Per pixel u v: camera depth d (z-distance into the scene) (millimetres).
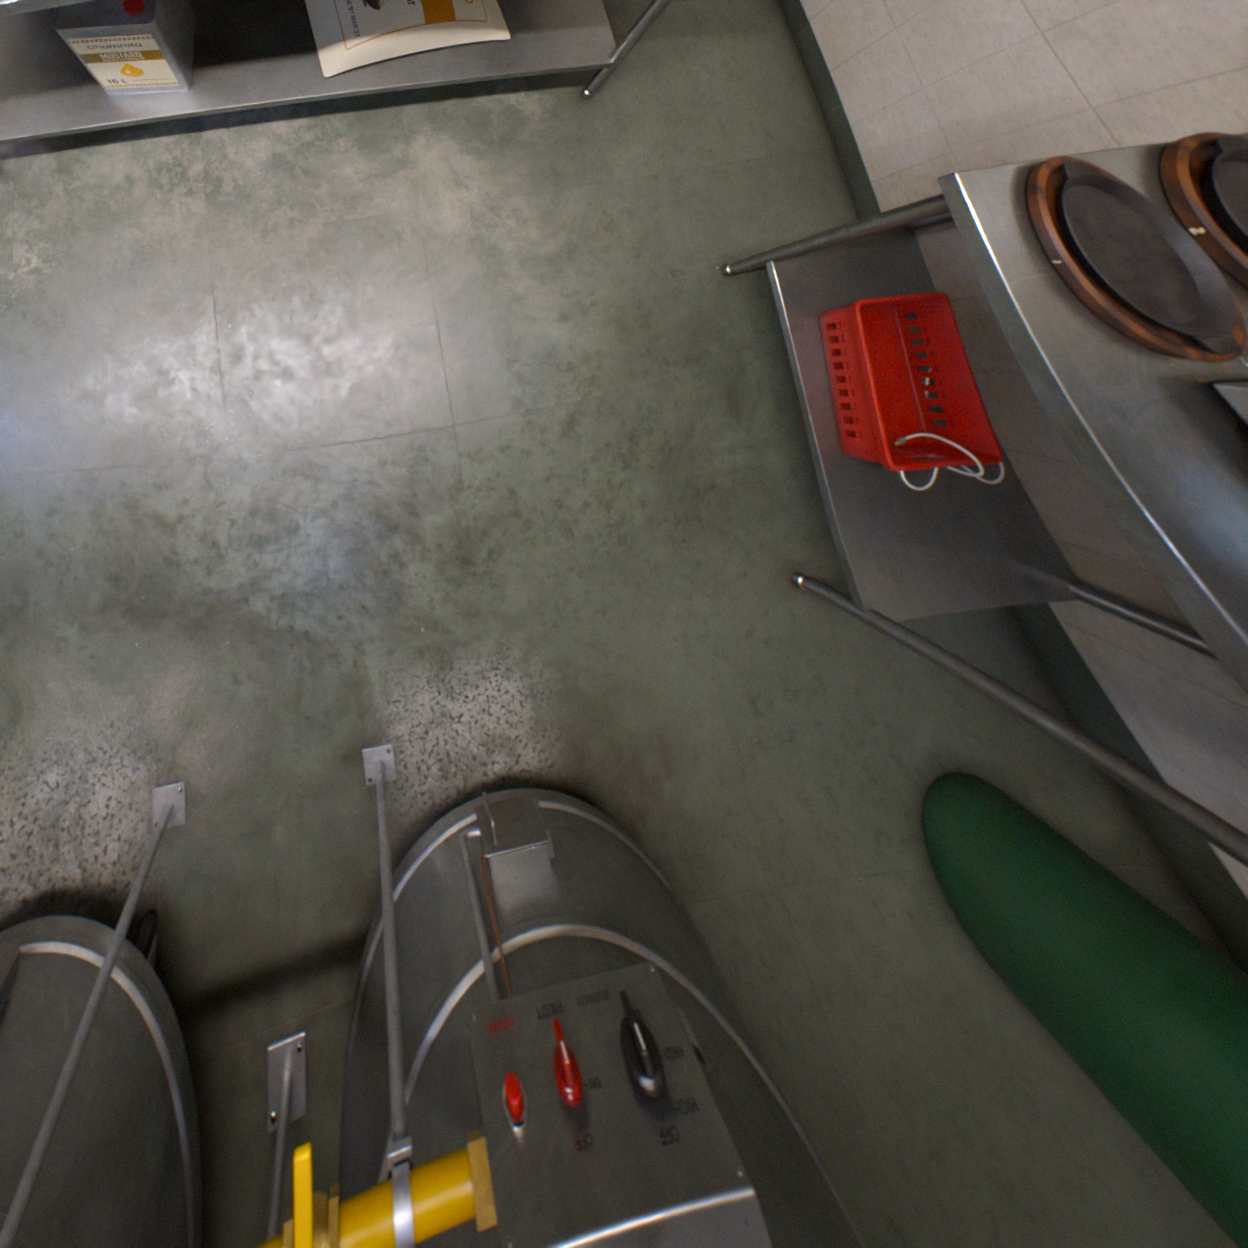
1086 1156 1216
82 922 1116
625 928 961
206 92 1601
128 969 1079
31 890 1222
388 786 1295
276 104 1618
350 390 1610
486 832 1070
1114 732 1346
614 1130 725
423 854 1129
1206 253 903
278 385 1607
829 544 1495
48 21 1656
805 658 1405
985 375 1427
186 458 1536
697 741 1342
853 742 1355
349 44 1573
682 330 1683
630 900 1012
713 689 1378
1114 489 797
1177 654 1225
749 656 1404
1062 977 1131
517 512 1520
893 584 1261
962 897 1252
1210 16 1036
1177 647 1222
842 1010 1230
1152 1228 1203
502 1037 793
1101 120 1160
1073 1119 1226
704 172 1838
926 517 1310
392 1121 770
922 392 1381
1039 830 1244
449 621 1426
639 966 837
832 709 1373
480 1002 891
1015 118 1298
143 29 1295
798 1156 850
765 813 1306
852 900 1275
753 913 1257
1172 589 776
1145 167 951
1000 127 1331
